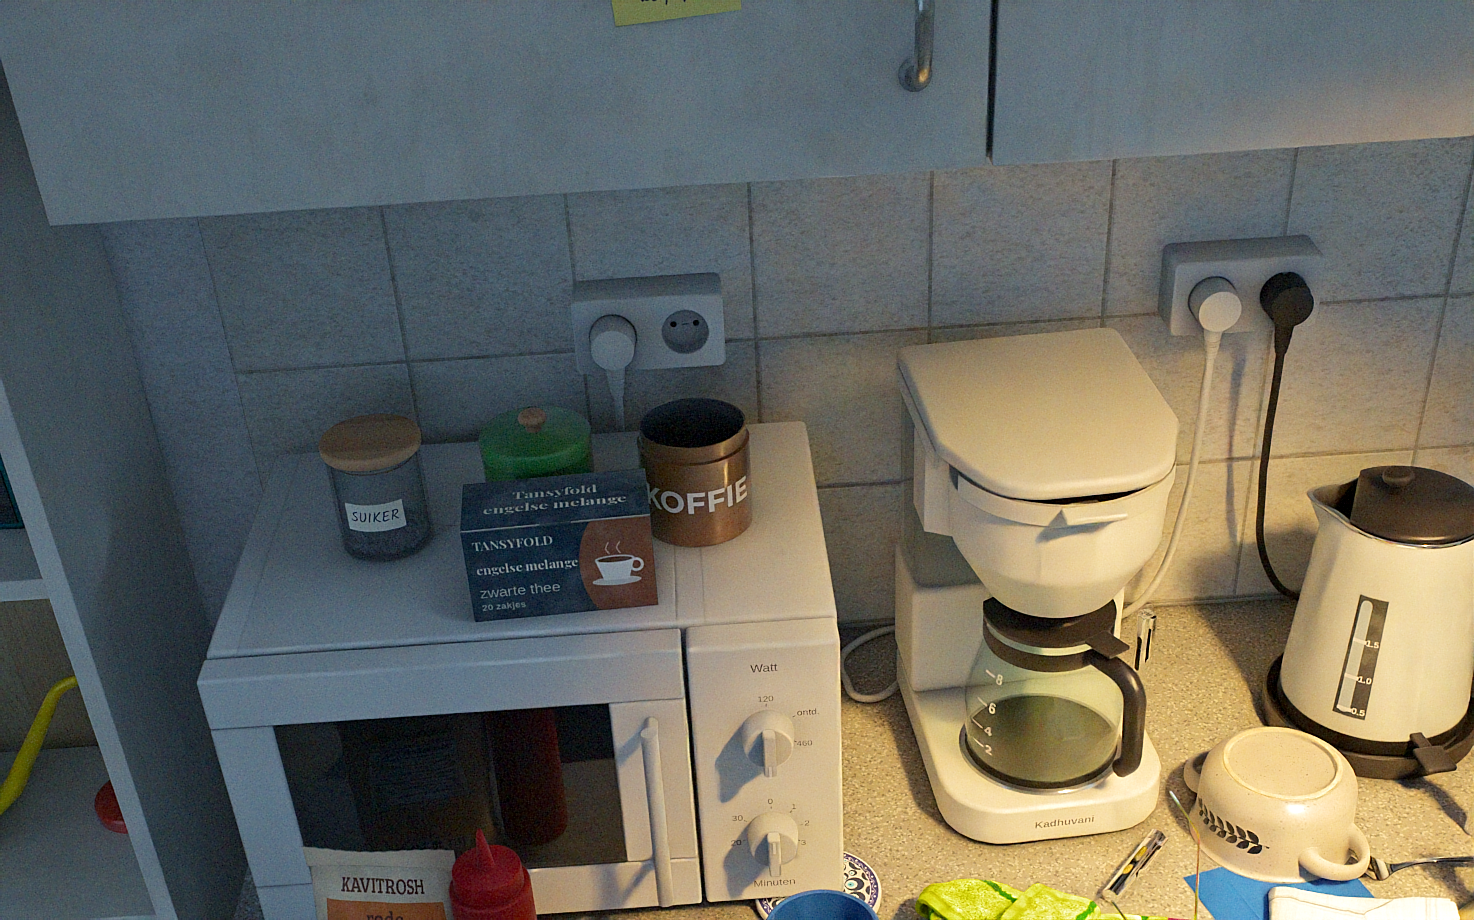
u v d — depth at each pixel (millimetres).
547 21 1022
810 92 1054
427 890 1203
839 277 1467
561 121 1057
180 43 1019
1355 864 1339
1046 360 1377
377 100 1044
